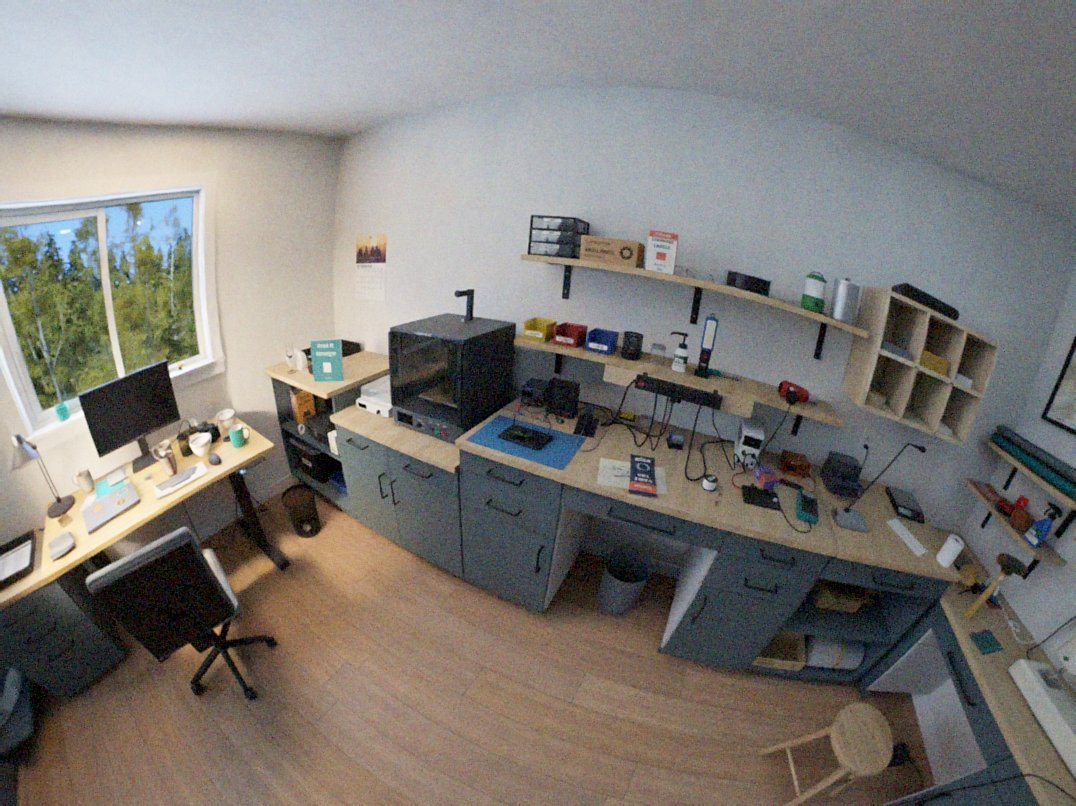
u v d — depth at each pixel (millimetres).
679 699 1228
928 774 480
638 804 786
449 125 1542
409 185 1776
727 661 1247
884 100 514
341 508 2197
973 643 483
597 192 1421
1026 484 618
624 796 825
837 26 349
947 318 717
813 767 744
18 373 526
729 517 1059
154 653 579
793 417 1389
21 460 428
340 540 1968
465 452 1412
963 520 991
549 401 1654
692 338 1490
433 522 1665
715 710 1145
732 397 1277
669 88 1073
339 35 652
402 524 1792
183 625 684
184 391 1439
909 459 1131
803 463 1257
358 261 2121
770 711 1074
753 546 1040
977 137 377
